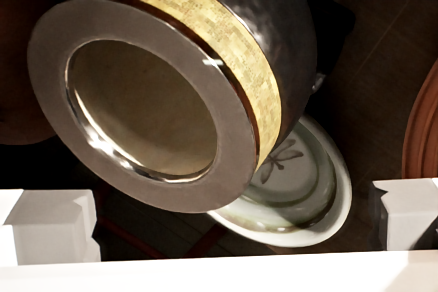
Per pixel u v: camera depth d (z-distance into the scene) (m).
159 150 0.323
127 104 0.332
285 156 0.410
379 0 0.343
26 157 1.977
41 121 0.383
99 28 0.270
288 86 0.291
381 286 0.081
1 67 0.363
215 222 1.867
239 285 0.081
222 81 0.264
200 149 0.331
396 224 0.124
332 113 0.392
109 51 0.327
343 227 0.441
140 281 0.081
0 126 0.380
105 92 0.322
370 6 0.347
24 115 0.377
